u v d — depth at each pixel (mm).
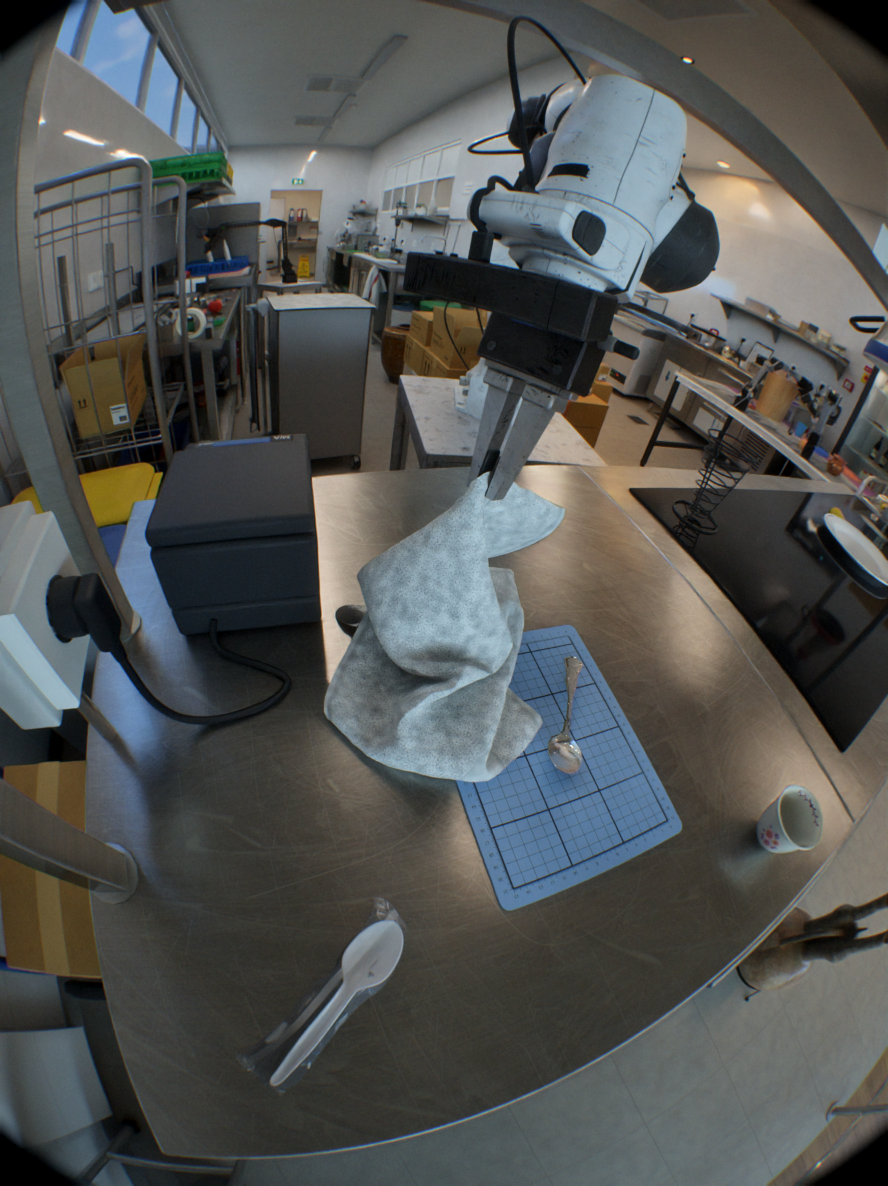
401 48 1521
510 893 265
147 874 225
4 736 710
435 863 277
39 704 175
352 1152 410
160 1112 95
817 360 2612
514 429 287
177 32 721
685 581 557
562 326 180
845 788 342
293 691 357
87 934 354
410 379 1045
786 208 2175
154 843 242
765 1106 395
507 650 381
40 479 224
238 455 370
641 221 184
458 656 367
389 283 3518
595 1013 201
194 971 186
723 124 240
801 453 1838
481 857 284
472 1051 179
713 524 673
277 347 1651
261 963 204
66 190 732
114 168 428
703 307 3581
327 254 6130
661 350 3614
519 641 421
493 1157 424
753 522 733
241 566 332
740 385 2922
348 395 1976
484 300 199
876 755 377
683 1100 503
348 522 527
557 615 470
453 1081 162
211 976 188
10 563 160
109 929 186
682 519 666
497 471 304
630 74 203
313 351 1741
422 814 302
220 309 1550
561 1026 194
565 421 1004
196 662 357
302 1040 168
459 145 2938
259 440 397
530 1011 203
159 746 296
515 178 2349
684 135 148
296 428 1983
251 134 3801
